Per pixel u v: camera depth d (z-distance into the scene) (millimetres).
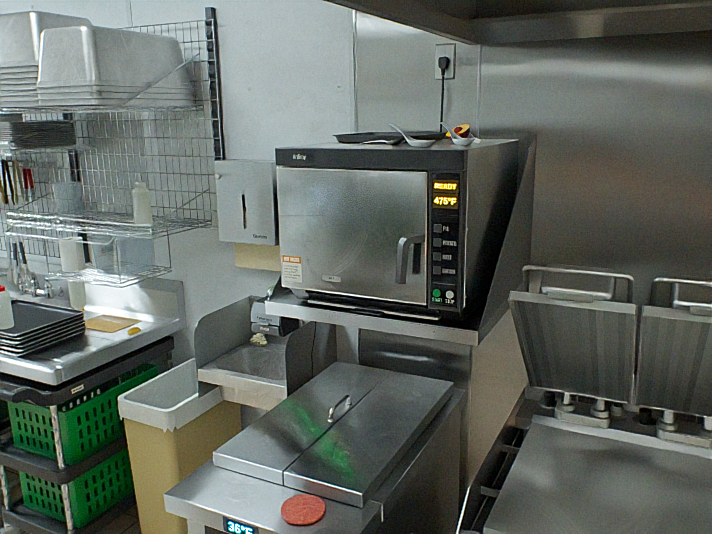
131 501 2754
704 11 1700
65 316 2734
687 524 1516
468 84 2103
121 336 2733
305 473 1673
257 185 2440
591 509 1578
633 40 1859
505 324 2233
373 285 1670
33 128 2628
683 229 1911
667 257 1949
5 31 2356
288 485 1684
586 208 2023
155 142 2772
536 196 2085
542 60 1983
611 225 2001
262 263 2601
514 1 1956
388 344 2468
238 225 2524
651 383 1632
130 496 2750
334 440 1840
